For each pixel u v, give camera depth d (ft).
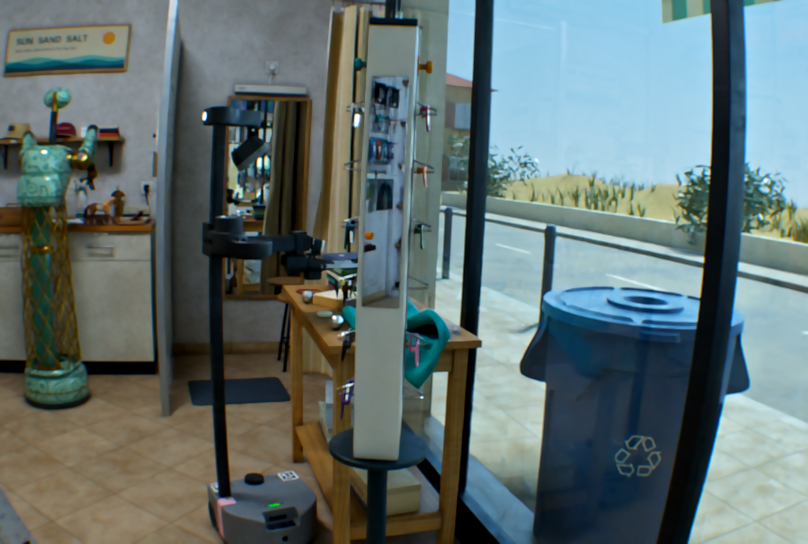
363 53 10.108
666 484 6.019
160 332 9.866
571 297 6.981
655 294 7.423
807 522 6.869
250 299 14.016
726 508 7.554
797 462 8.787
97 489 7.271
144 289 11.647
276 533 6.342
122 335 11.613
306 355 10.904
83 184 12.170
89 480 7.464
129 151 12.636
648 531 6.108
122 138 12.335
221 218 5.889
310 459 7.734
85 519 6.494
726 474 8.608
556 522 6.598
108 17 11.961
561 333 6.406
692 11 11.385
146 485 7.625
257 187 13.669
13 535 4.240
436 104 10.484
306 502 6.728
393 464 4.090
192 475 8.111
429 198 10.691
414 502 6.576
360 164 10.369
